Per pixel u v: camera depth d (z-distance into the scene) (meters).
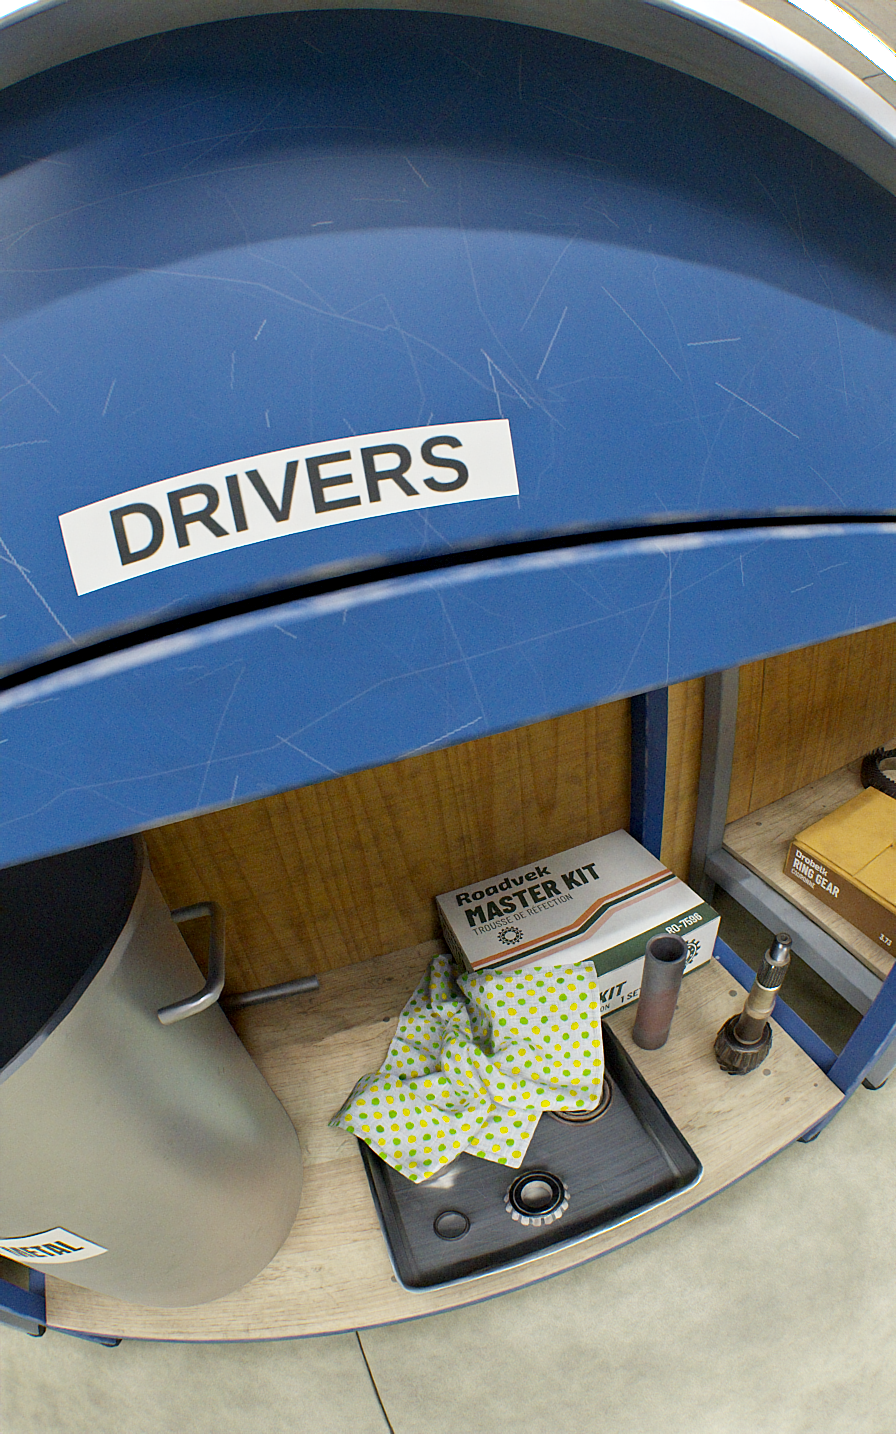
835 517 0.118
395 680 0.085
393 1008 0.693
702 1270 0.380
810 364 0.082
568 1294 0.397
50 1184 0.193
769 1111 0.441
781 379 0.082
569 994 0.566
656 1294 0.369
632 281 0.068
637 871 0.729
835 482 0.096
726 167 0.058
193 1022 0.355
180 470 0.063
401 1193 0.444
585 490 0.081
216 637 0.074
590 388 0.075
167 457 0.062
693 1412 0.194
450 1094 0.525
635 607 0.092
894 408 0.093
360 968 0.769
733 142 0.055
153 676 0.073
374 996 0.716
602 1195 0.408
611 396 0.076
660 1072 0.531
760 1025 0.462
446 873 0.779
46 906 0.509
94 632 0.068
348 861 0.723
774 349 0.079
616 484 0.082
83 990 0.239
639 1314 0.349
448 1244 0.384
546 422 0.075
